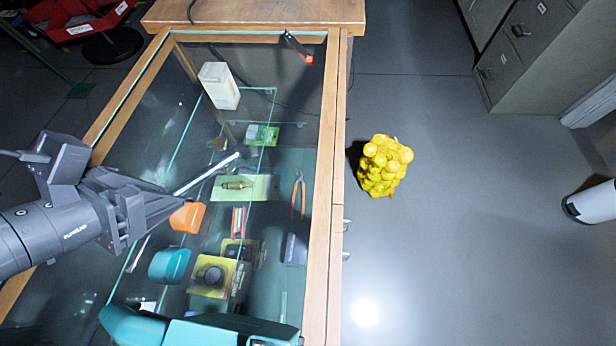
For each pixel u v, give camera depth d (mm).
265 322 272
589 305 1050
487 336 1007
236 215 729
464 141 1513
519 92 1441
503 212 1273
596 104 1364
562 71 1294
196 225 544
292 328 265
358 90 1777
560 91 1412
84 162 228
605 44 1149
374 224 1264
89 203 248
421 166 1432
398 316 1054
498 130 1547
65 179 220
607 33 1103
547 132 1525
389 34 2119
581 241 1186
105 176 286
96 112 1755
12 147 1615
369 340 1014
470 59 1910
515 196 1316
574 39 1138
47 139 217
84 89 1880
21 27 2177
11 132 1684
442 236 1221
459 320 1039
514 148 1473
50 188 218
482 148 1481
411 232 1237
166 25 658
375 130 1581
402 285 1115
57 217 226
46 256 222
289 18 634
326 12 642
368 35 2122
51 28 1670
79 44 2207
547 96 1452
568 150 1453
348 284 1125
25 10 1835
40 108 1797
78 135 1649
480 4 1852
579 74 1303
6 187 1458
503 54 1495
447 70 1854
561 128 1538
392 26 2180
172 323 204
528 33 1295
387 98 1725
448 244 1200
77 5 1759
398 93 1747
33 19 1793
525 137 1512
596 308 1044
